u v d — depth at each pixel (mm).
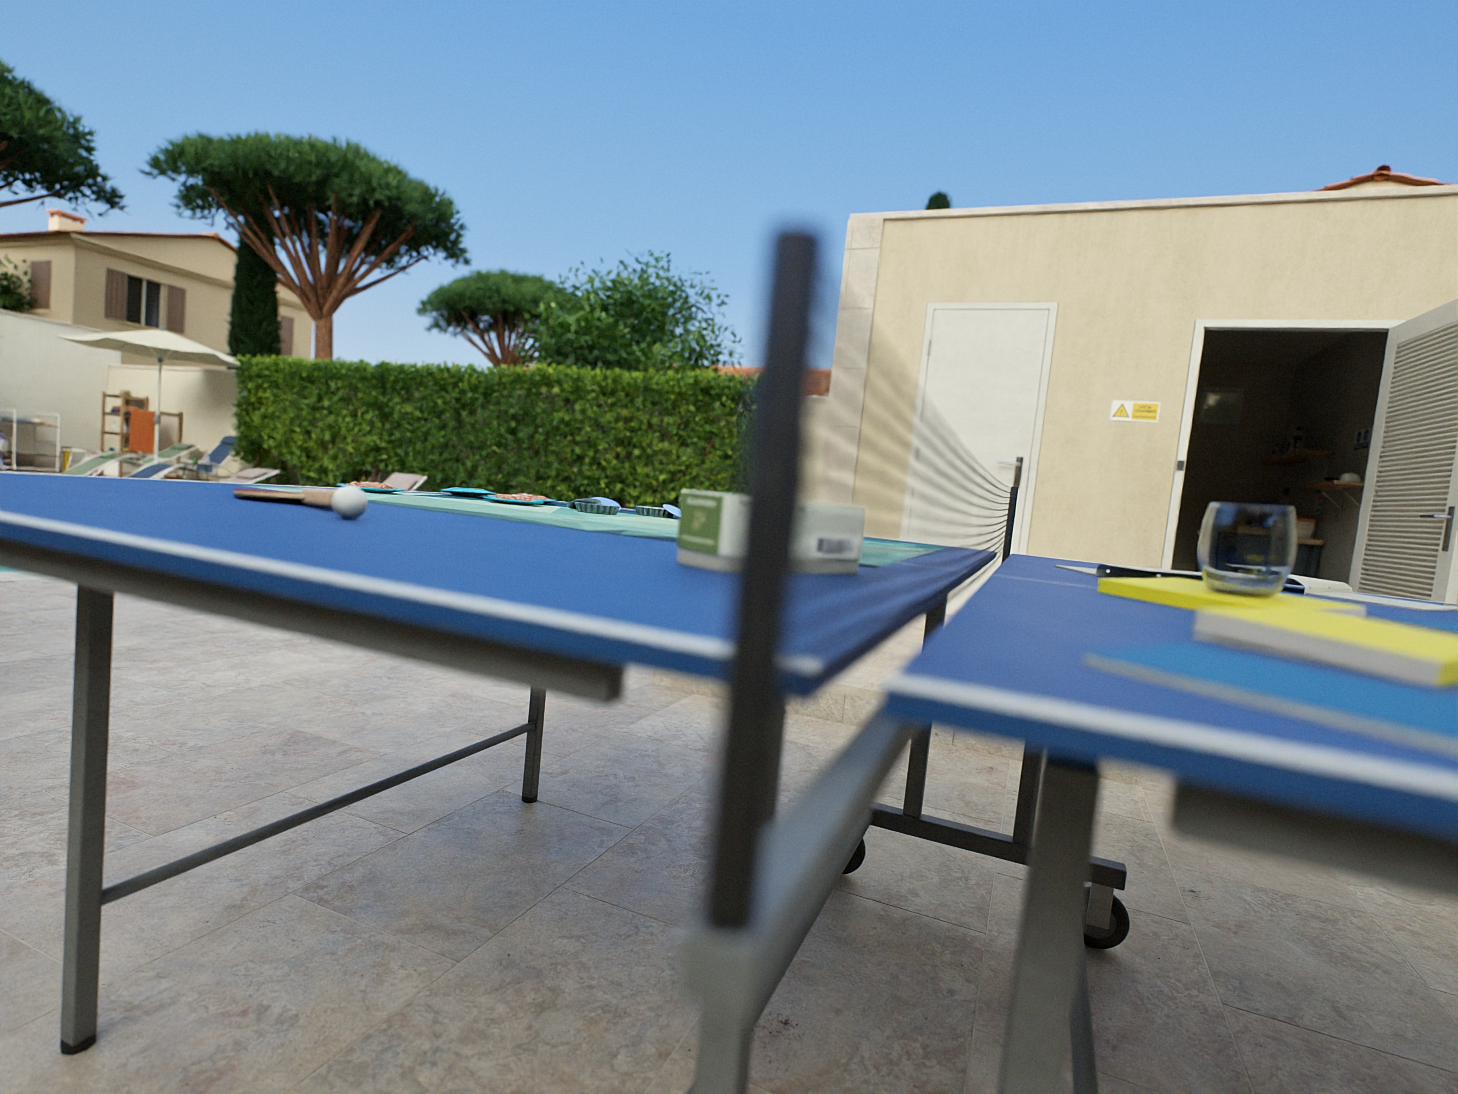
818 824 310
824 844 296
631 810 1970
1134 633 594
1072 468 4777
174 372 13600
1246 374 7258
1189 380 4512
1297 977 1505
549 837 1780
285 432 11609
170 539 591
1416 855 296
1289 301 4321
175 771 1936
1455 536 3363
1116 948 1546
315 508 1045
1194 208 4485
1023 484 4880
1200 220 4475
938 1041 1224
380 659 3193
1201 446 7416
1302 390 6841
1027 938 507
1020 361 4866
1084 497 4755
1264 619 586
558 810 1928
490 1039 1135
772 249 215
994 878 1796
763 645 219
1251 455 7261
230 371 12991
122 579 605
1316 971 1533
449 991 1229
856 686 2903
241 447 11894
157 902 1387
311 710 2487
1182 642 570
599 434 10256
